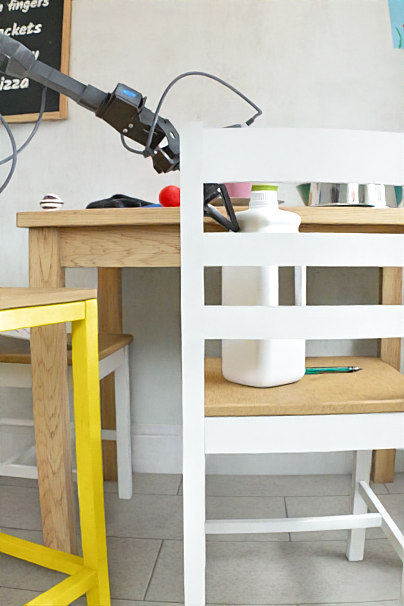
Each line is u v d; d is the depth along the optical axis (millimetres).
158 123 1033
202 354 903
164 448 1956
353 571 1281
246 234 873
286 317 891
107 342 1563
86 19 1889
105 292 1837
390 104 1841
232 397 958
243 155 848
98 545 1041
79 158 1924
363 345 1903
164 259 1245
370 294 1890
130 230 1246
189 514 914
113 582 1253
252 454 1937
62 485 1276
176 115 1893
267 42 1854
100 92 999
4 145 1939
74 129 1919
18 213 1219
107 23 1885
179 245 1241
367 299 1892
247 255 875
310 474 1928
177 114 1892
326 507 1659
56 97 1898
